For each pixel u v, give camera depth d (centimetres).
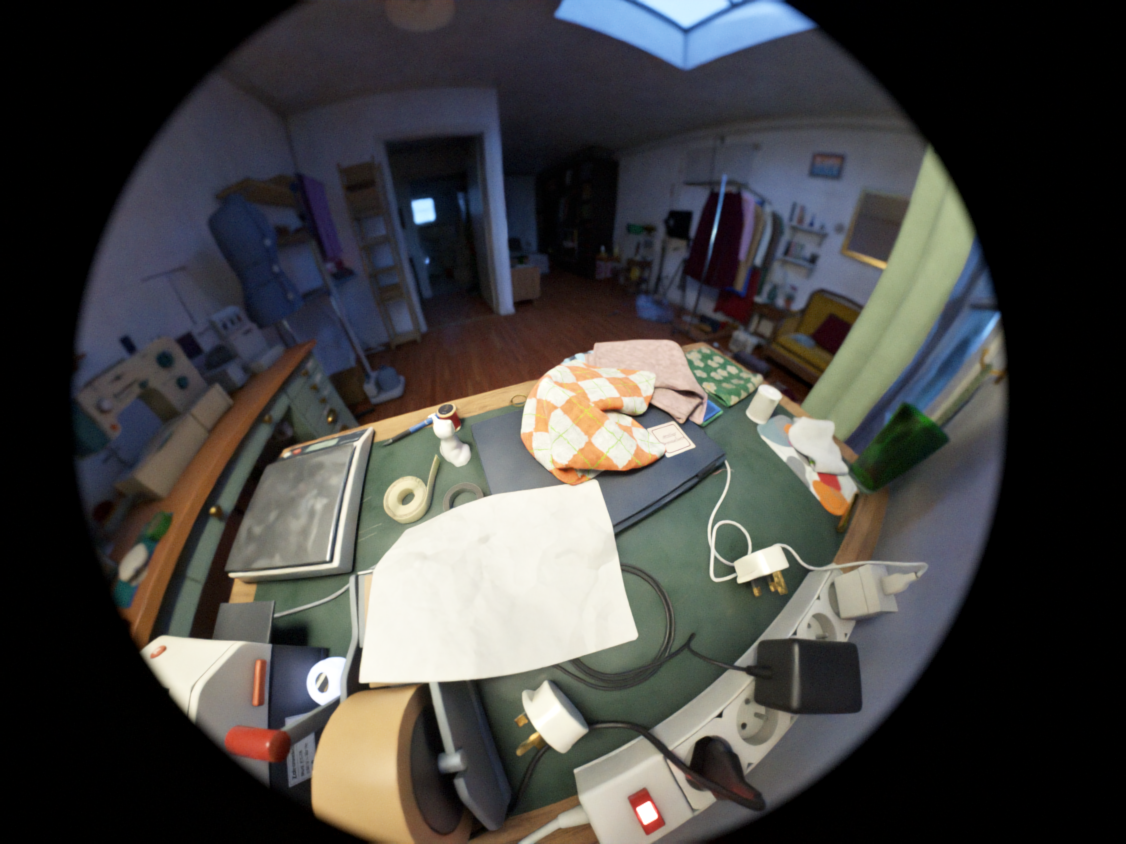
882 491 18.4
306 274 139.5
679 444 28.8
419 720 6.4
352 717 5.1
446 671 9.3
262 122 54.9
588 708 10.8
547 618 15.9
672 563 19.7
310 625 13.5
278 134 73.1
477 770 5.5
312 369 78.4
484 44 71.0
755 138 121.8
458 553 17.8
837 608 9.4
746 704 7.6
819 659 5.6
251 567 13.5
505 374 180.5
